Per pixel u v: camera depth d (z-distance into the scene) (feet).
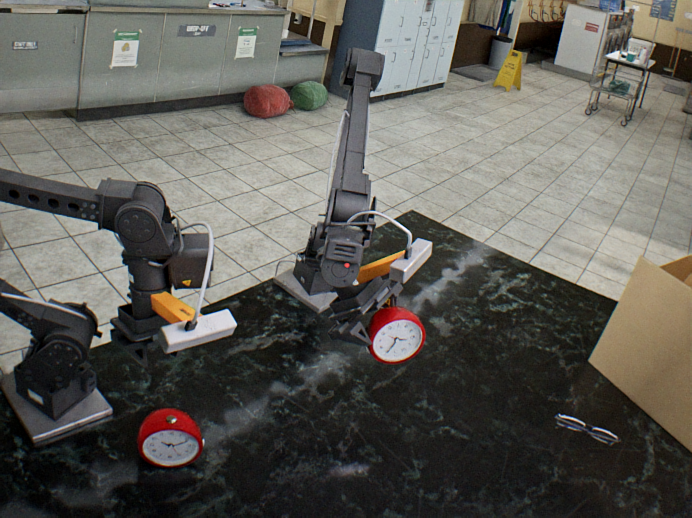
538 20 35.900
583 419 2.503
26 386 2.097
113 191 2.090
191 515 1.727
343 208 2.700
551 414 2.572
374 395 2.735
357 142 3.149
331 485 2.027
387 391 2.779
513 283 4.141
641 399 2.563
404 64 19.887
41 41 11.467
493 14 25.721
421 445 2.342
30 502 1.555
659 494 1.792
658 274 2.790
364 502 1.929
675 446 2.140
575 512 1.785
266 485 1.983
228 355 2.924
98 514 1.608
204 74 15.284
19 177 2.050
